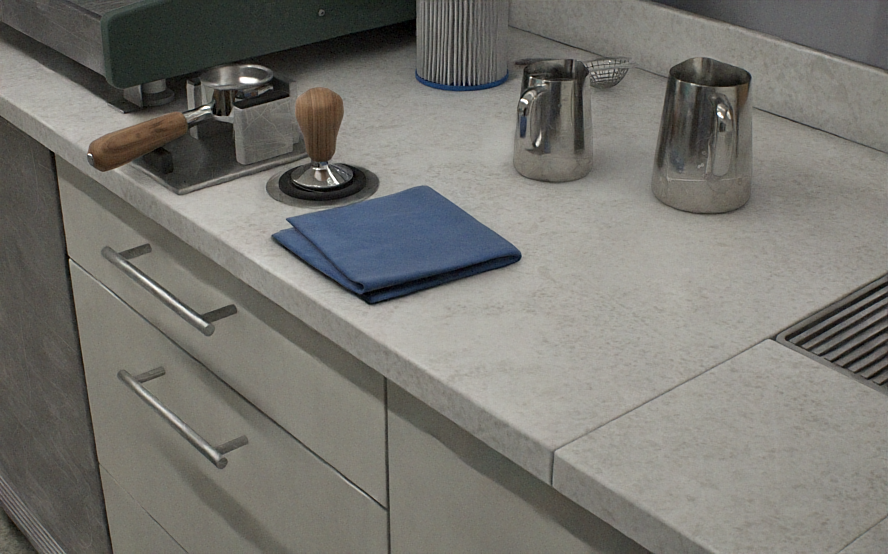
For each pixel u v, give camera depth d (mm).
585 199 1155
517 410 851
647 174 1205
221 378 1220
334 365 1040
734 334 935
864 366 894
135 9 1293
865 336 930
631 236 1085
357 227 1082
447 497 961
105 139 1168
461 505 949
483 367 900
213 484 1310
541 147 1176
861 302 977
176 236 1210
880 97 1235
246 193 1175
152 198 1181
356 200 1153
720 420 835
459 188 1180
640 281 1012
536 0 1588
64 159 1334
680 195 1123
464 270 1021
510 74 1470
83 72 1503
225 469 1274
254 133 1212
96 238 1375
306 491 1145
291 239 1069
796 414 839
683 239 1079
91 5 1364
